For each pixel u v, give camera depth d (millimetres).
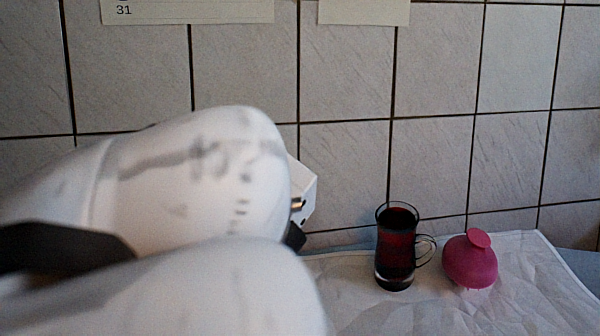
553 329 450
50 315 89
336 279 504
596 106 681
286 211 196
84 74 487
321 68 555
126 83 500
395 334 435
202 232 148
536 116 655
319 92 561
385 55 574
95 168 154
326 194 593
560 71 650
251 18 519
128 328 86
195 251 112
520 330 446
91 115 497
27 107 479
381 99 585
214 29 512
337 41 553
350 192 602
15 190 138
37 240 118
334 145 581
